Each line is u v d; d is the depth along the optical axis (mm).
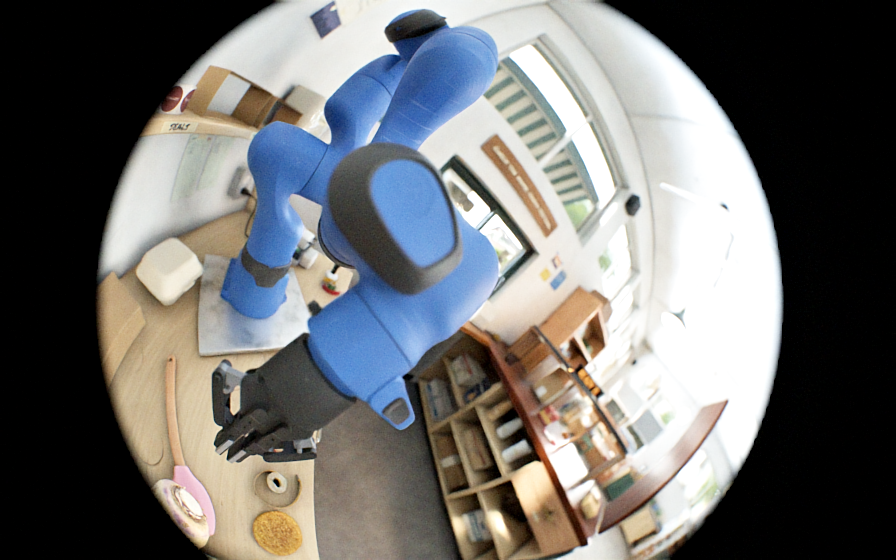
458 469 1129
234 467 120
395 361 135
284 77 186
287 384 105
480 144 916
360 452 1012
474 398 1424
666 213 1198
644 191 1258
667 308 2190
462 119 812
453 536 765
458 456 1234
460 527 796
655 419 2789
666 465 353
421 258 120
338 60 276
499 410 1210
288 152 187
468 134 872
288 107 272
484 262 171
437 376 1958
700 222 728
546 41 426
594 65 468
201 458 81
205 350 188
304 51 142
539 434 874
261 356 300
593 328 2199
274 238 269
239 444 96
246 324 300
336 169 95
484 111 794
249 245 261
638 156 1008
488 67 116
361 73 173
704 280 1008
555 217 1281
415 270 118
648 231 1606
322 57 213
